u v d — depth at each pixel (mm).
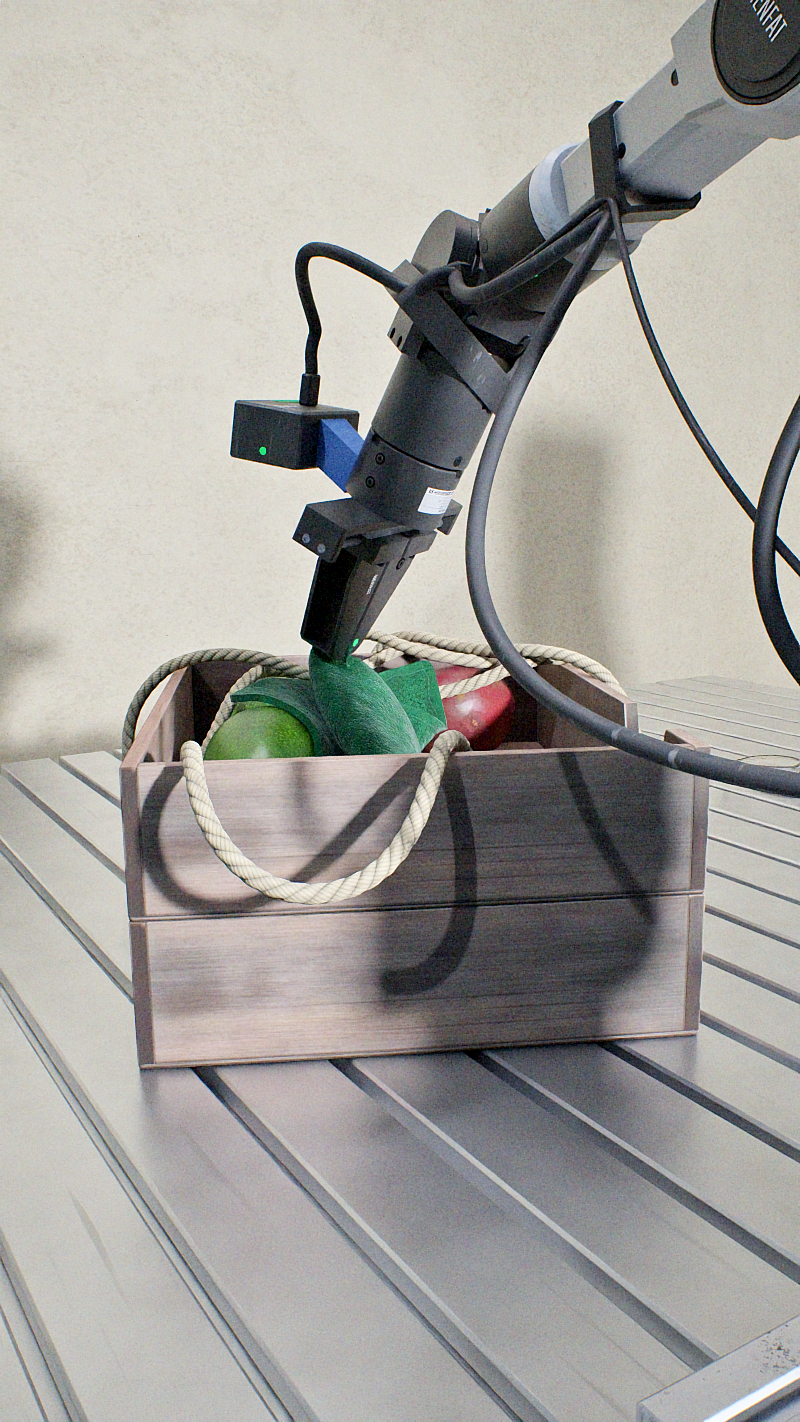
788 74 361
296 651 1572
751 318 1945
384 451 626
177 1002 520
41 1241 401
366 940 524
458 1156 460
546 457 1753
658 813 529
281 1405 342
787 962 634
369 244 1541
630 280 450
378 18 1499
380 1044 534
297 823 511
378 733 667
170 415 1430
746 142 452
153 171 1372
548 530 1775
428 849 520
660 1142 460
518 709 851
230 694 707
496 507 1716
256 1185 435
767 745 1169
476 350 591
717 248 1881
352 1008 529
